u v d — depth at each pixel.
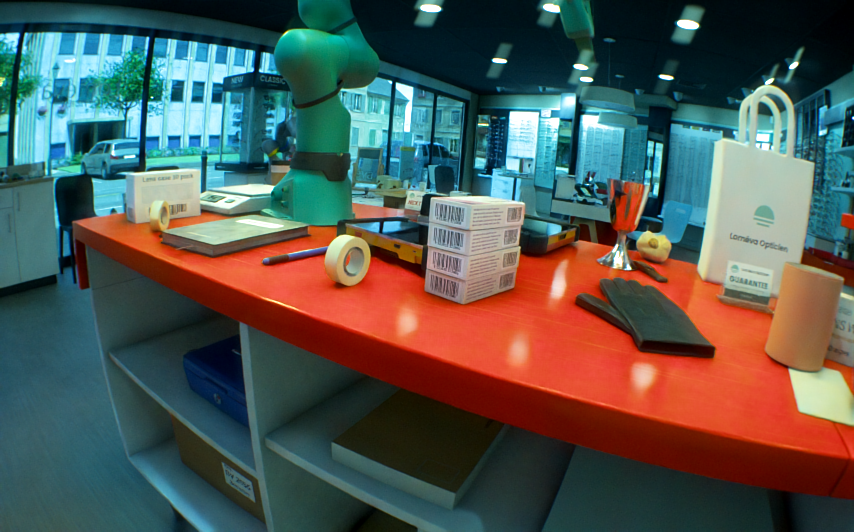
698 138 6.171
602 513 0.421
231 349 0.840
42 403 1.408
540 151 8.915
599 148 7.717
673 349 0.381
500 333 0.410
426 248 0.559
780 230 0.585
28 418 1.280
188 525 1.064
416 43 5.415
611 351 0.380
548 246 0.759
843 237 2.474
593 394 0.305
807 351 0.320
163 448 1.045
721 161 0.620
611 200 0.697
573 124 7.958
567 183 3.680
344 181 0.882
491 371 0.336
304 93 0.790
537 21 3.857
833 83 2.594
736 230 0.629
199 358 0.785
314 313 0.423
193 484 0.940
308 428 0.598
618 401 0.295
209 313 1.178
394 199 2.218
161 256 0.571
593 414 0.295
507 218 0.499
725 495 0.418
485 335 0.403
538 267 0.667
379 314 0.435
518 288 0.553
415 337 0.388
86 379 1.688
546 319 0.453
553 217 8.656
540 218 0.934
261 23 4.383
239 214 0.943
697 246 6.566
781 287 0.361
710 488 0.436
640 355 0.373
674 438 0.265
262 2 3.609
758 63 3.136
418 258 0.587
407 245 0.593
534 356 0.365
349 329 0.396
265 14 4.036
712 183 0.691
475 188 10.569
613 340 0.406
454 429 0.580
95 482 1.105
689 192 6.357
